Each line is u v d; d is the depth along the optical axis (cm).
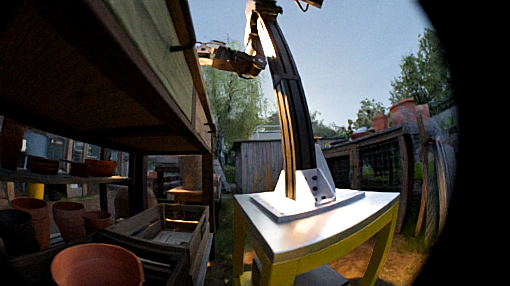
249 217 22.9
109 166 68.3
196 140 39.9
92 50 6.6
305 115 30.7
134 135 32.5
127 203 87.3
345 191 24.2
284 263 10.4
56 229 47.8
